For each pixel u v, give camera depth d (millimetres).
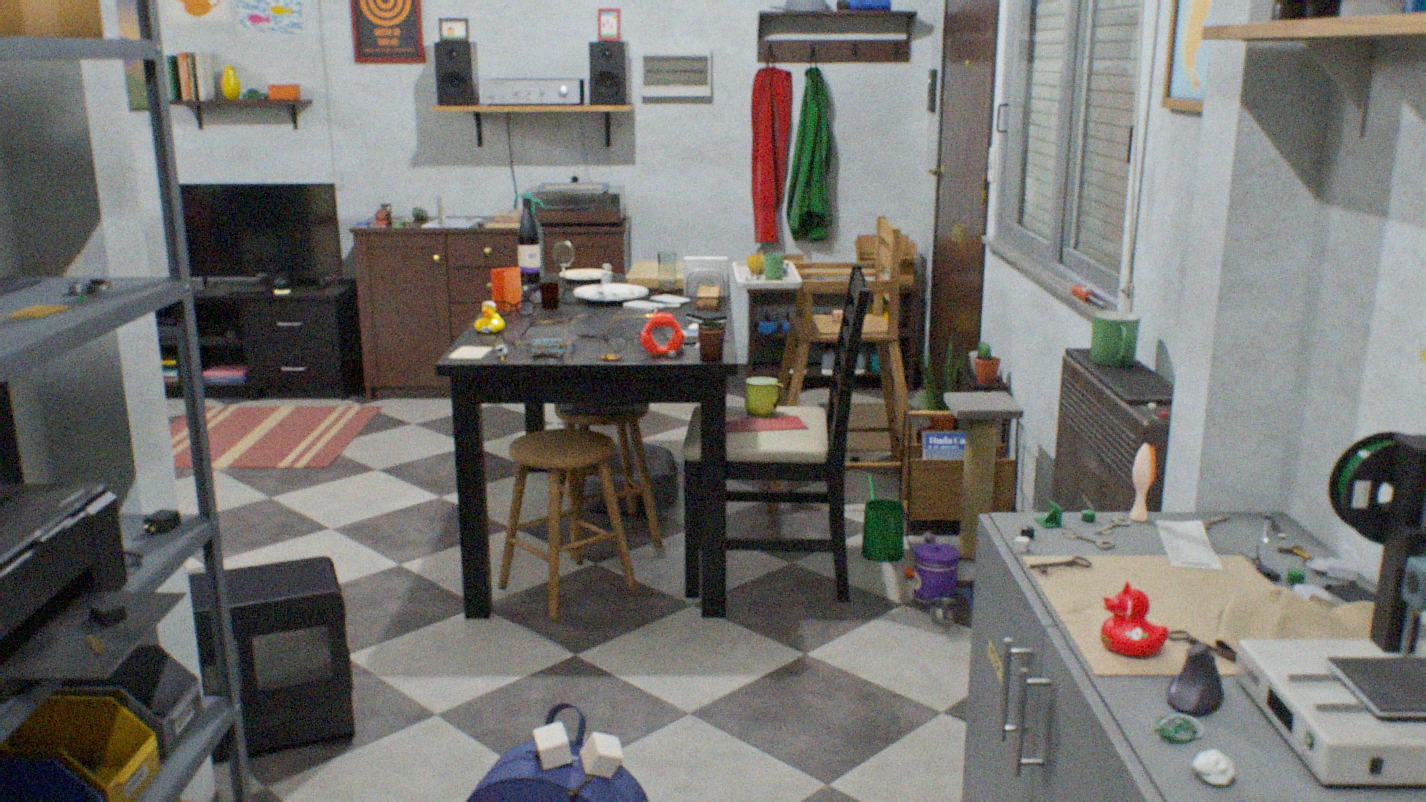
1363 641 1586
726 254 5928
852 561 3894
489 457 4905
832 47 5653
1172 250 2740
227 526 4194
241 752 2172
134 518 2049
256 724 2779
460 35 5383
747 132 5774
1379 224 1897
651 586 3715
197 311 5973
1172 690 1567
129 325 2184
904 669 3212
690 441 3553
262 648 2740
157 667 2088
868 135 5780
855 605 3584
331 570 2884
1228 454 2211
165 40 5648
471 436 3355
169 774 1928
